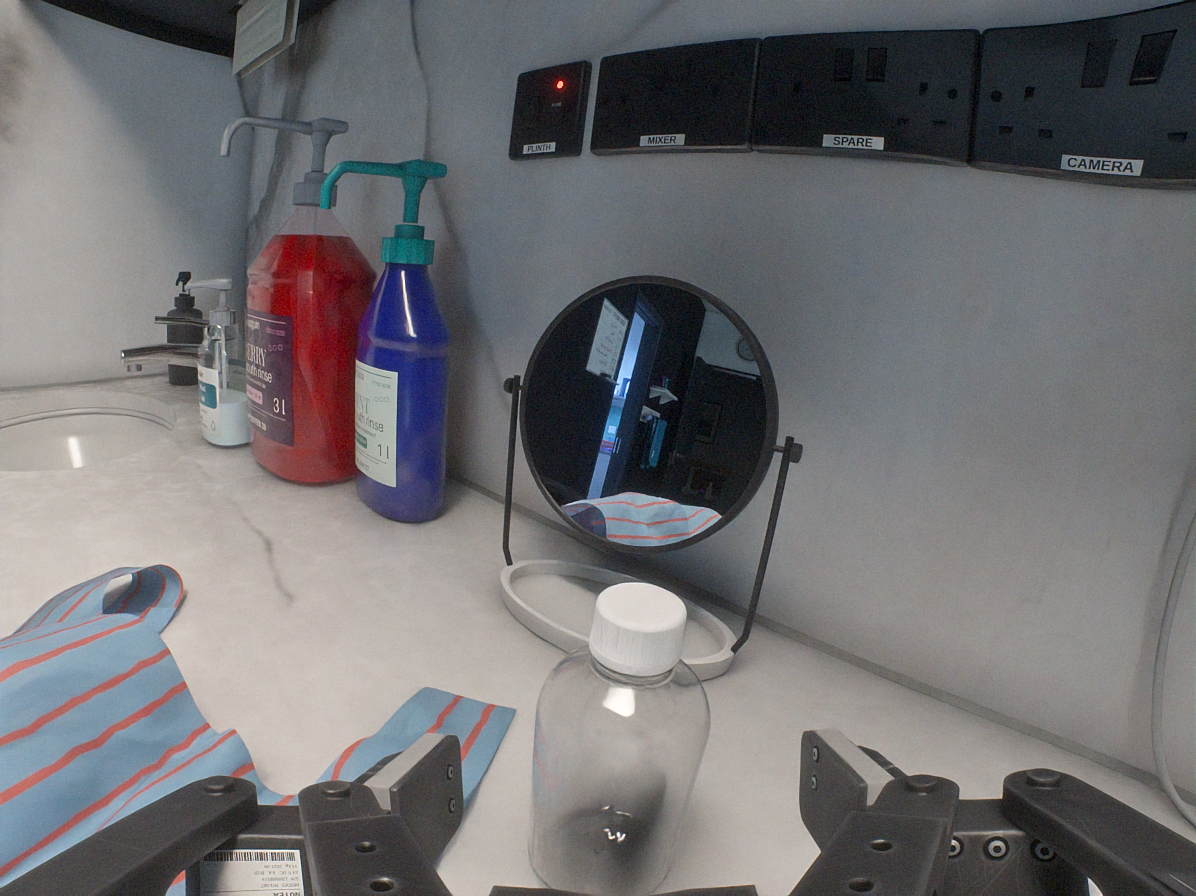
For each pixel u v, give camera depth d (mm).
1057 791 66
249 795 74
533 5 482
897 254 335
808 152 352
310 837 56
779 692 354
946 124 291
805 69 338
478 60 539
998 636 324
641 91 419
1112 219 251
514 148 512
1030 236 282
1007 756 292
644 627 177
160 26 779
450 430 646
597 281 487
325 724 279
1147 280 245
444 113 582
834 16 324
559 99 469
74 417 794
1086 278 266
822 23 330
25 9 663
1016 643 316
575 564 458
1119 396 264
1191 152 219
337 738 272
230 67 876
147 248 873
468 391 615
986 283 304
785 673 374
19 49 668
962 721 326
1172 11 216
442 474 537
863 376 362
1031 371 295
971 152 287
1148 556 261
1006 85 265
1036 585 306
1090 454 278
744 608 443
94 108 743
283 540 462
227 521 475
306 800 76
